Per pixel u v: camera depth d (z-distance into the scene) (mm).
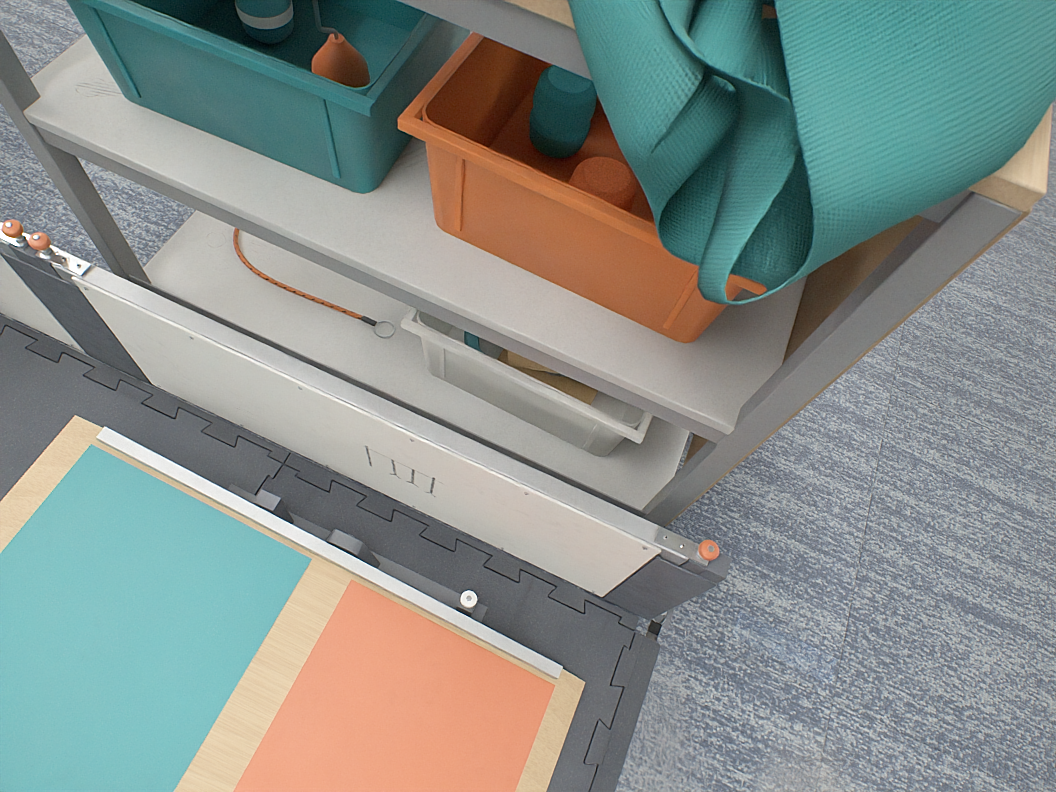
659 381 697
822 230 341
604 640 1022
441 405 1039
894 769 1003
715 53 377
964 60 320
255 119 708
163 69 695
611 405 1075
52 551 836
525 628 1015
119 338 981
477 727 910
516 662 957
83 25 685
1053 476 1269
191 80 693
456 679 924
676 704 1005
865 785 989
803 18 337
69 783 762
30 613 807
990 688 1076
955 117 324
